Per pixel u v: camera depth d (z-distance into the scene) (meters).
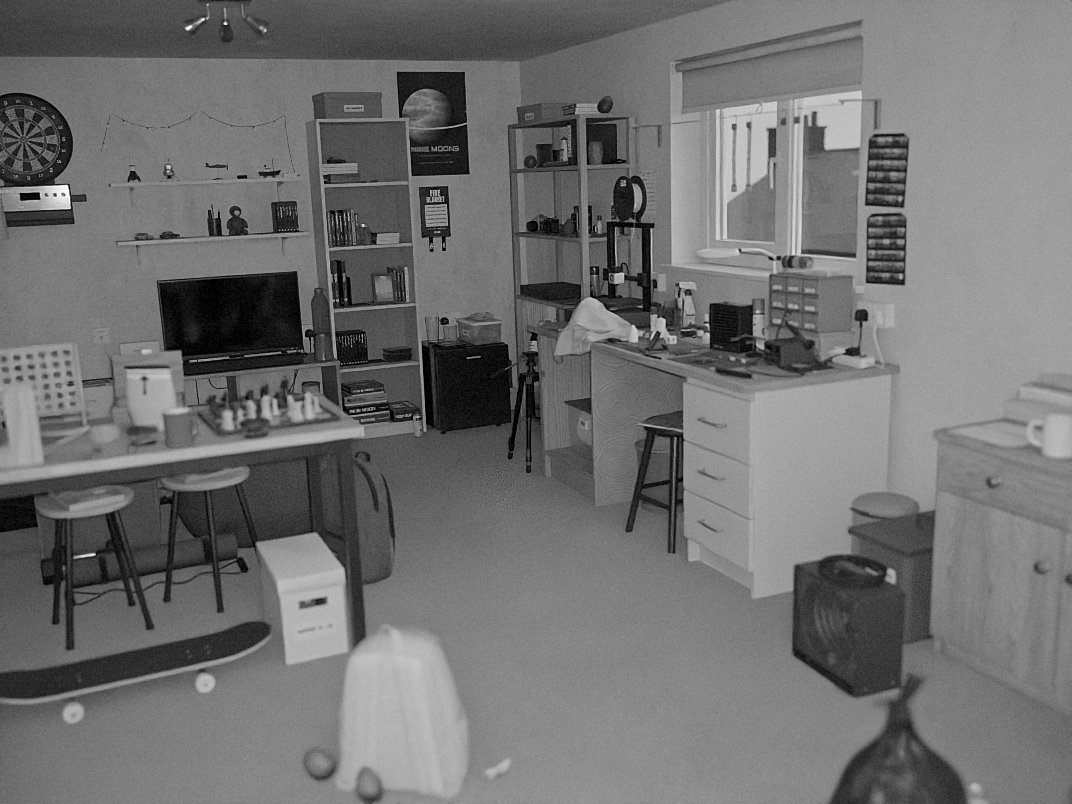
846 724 2.792
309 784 2.605
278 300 5.728
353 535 3.181
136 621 3.634
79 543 4.259
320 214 5.825
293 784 2.607
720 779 2.563
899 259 3.644
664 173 4.993
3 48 4.988
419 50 5.643
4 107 5.289
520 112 5.734
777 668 3.121
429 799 2.524
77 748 2.814
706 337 4.297
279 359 5.613
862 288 3.822
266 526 4.249
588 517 4.564
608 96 5.119
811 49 4.007
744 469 3.557
